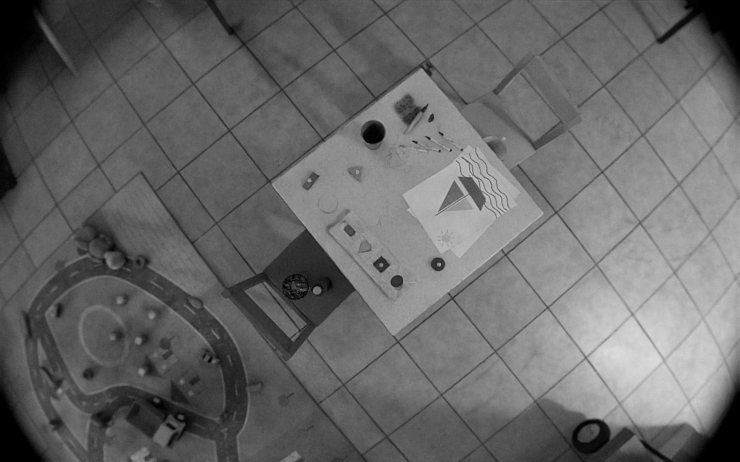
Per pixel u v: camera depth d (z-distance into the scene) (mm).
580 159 1547
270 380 1502
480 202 1058
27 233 1553
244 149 1565
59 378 1508
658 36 1577
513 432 1486
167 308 1522
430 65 1576
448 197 1059
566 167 1546
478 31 1583
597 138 1552
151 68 1584
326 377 1507
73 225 1553
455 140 1070
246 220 1546
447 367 1505
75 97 1587
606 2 1588
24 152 1576
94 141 1573
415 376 1504
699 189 1535
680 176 1539
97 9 1612
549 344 1505
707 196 1533
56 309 1493
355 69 1578
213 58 1588
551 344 1505
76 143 1574
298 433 1489
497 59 1575
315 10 1595
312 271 1253
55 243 1549
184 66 1587
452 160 1067
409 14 1590
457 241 1052
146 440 1491
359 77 1575
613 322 1507
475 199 1058
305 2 1598
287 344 1020
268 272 1254
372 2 1595
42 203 1560
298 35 1589
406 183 1065
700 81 1564
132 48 1596
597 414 1485
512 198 1057
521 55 1575
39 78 1597
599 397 1490
